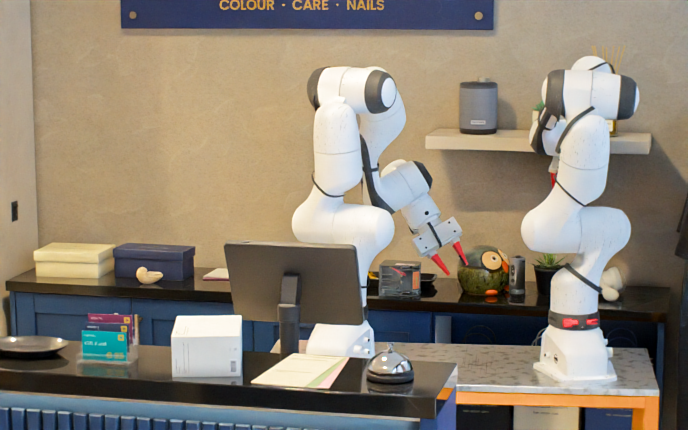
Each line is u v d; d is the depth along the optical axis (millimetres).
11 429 2845
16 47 4499
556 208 3507
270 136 4486
